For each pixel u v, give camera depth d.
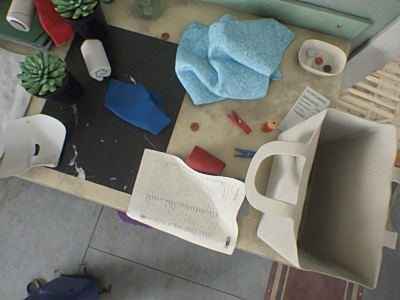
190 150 0.519
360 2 0.478
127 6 0.582
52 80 0.439
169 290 1.295
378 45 0.548
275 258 0.479
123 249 1.333
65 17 0.491
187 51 0.529
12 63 0.553
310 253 0.437
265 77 0.519
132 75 0.549
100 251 1.331
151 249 1.333
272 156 0.516
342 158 0.409
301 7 0.514
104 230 1.351
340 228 0.359
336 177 0.407
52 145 0.518
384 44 0.540
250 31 0.516
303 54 0.553
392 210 1.366
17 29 0.534
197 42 0.529
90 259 1.324
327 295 1.285
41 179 0.508
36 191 1.391
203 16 0.576
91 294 1.165
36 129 0.511
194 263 1.319
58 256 1.327
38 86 0.448
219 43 0.484
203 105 0.537
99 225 1.356
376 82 1.112
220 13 0.578
